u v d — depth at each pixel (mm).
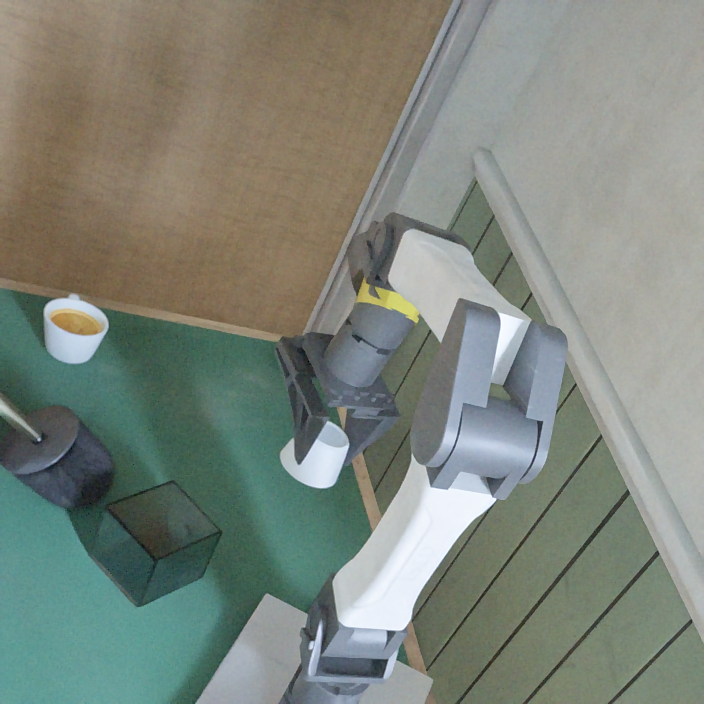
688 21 1155
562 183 1344
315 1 1281
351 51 1353
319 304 1675
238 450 1111
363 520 1150
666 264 1152
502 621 1365
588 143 1302
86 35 1208
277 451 1146
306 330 1709
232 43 1283
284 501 1099
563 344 717
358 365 922
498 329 682
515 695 1325
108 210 1400
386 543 780
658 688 1095
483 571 1415
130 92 1282
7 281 1084
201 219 1467
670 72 1175
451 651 1472
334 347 923
